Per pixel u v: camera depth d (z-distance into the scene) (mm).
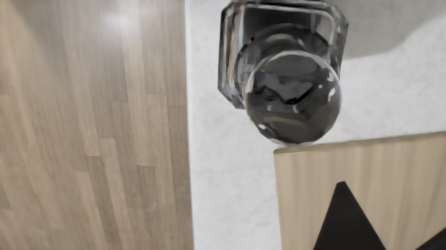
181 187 1262
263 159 262
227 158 264
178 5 947
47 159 1256
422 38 208
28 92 1119
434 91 224
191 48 225
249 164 265
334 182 256
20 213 1428
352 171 250
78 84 1090
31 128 1192
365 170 249
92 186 1300
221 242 310
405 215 268
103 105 1121
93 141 1195
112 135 1176
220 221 297
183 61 1028
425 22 202
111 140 1187
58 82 1092
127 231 1407
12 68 1078
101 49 1027
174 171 1229
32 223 1452
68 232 1452
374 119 239
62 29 1002
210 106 244
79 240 1471
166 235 1396
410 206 263
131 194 1301
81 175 1278
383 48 214
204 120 250
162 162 1214
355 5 202
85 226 1419
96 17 978
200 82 236
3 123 1193
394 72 221
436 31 204
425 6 197
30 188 1342
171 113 1116
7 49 1045
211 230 303
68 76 1079
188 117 253
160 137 1164
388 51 214
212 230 303
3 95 1133
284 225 281
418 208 263
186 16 216
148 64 1040
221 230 302
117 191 1300
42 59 1055
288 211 273
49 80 1091
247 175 271
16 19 993
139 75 1060
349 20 207
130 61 1040
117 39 1008
